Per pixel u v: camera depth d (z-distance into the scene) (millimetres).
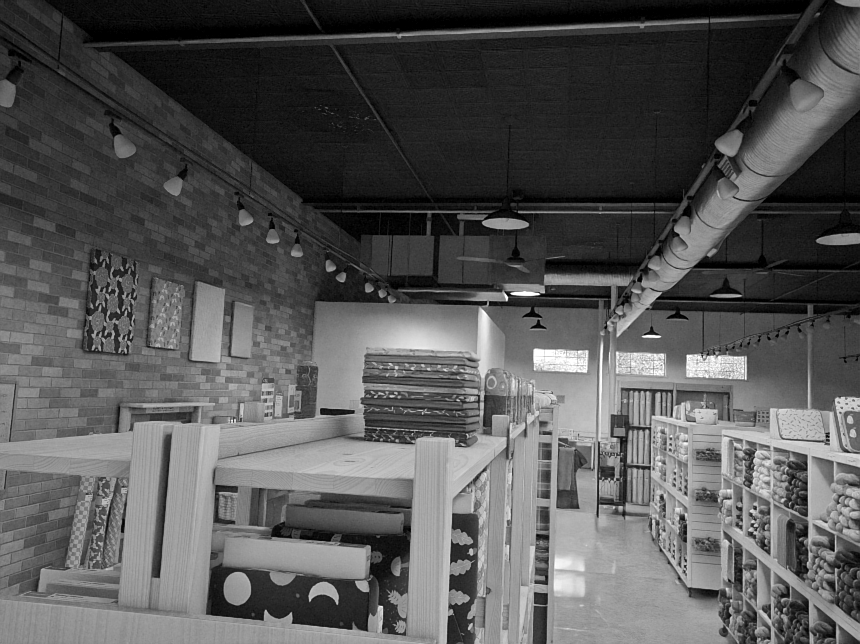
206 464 796
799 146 4145
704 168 3791
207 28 4976
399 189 8754
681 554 7516
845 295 15369
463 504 1270
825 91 3486
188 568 770
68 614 770
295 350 9313
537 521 4597
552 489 4549
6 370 4481
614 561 8467
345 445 1170
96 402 5350
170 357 6337
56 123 4854
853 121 6076
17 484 4603
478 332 9656
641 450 12179
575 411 19466
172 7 4721
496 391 1662
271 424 1043
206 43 5042
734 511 5756
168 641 749
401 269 9702
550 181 8138
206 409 7011
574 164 7503
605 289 16086
